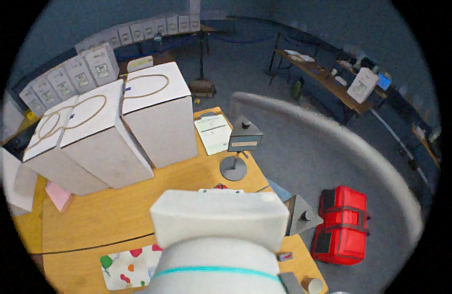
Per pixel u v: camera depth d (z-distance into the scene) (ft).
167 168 2.491
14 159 1.246
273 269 0.209
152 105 1.471
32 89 2.443
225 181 2.414
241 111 7.067
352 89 4.510
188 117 1.855
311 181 4.920
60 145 1.047
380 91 6.507
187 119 1.875
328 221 3.280
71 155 1.187
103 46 3.556
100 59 3.575
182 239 0.271
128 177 2.038
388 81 5.928
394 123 8.608
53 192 1.711
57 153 1.114
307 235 3.700
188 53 11.948
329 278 2.671
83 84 3.770
